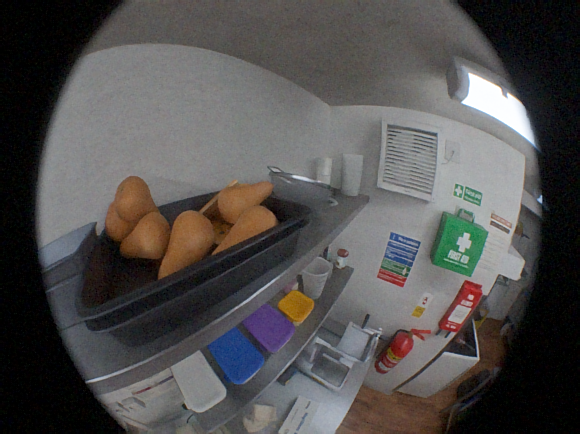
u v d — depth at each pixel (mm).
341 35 205
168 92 214
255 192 286
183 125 272
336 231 373
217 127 343
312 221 399
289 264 241
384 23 125
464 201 401
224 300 166
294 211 287
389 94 436
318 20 170
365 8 107
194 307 128
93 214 135
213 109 318
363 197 661
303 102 580
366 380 978
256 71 371
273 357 399
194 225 182
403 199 633
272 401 505
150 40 111
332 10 135
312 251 285
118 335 53
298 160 644
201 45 211
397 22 107
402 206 644
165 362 84
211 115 320
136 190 145
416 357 623
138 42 92
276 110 482
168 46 158
